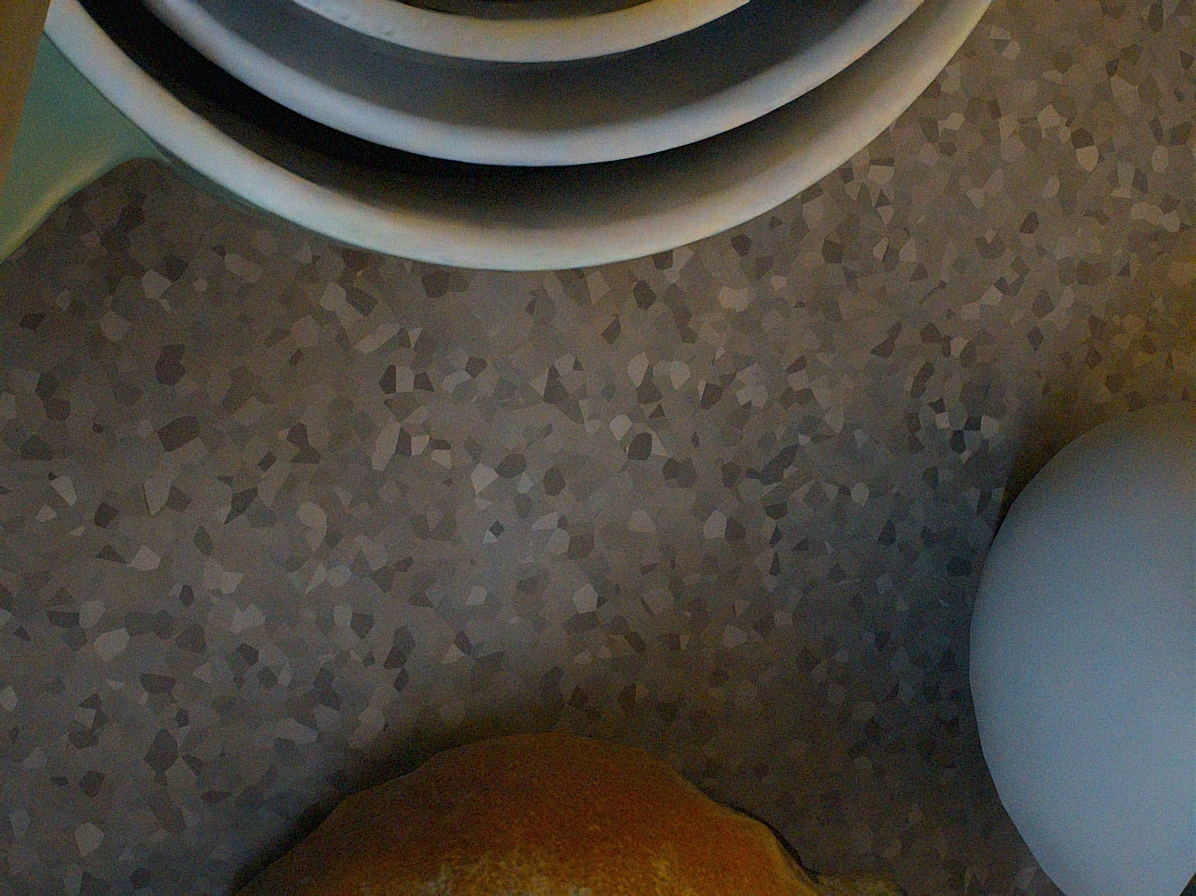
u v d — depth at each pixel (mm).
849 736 316
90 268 269
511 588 294
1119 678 272
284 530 282
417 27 194
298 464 282
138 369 273
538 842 260
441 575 291
